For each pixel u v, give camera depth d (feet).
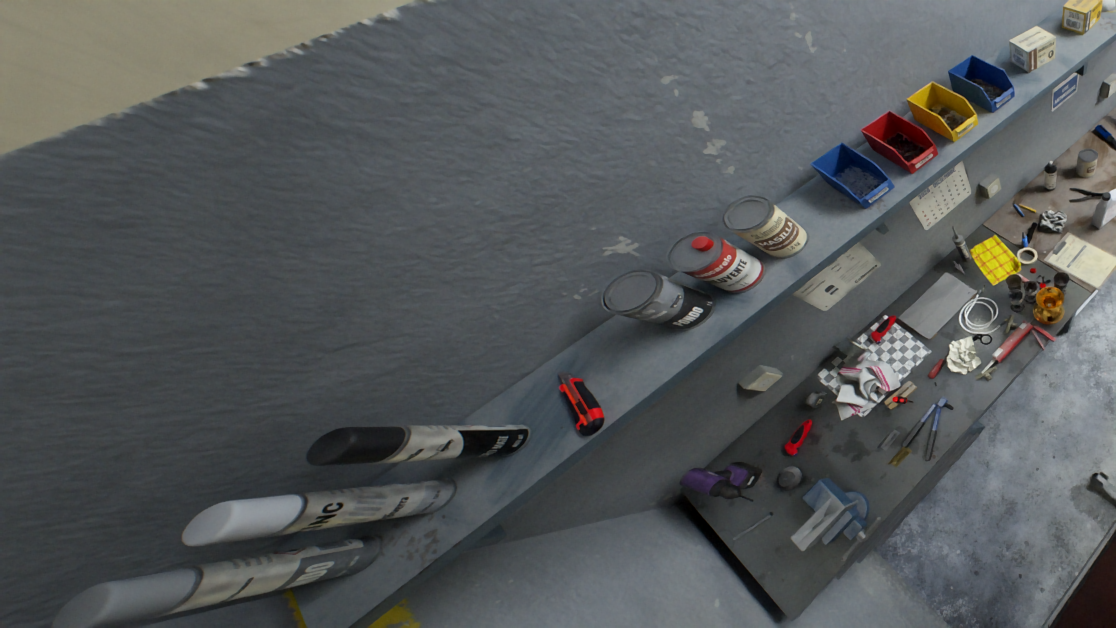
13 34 1.026
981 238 6.054
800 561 4.238
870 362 5.201
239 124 1.321
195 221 1.370
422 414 2.230
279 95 1.341
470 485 2.225
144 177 1.261
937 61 3.423
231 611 2.114
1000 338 5.329
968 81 3.338
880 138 3.305
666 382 2.477
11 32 1.023
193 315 1.484
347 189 1.564
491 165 1.817
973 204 5.585
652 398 2.474
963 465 7.273
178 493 1.735
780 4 2.272
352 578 2.037
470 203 1.844
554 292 2.339
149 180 1.269
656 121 2.183
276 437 1.853
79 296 1.303
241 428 1.753
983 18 3.507
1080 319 8.526
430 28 1.475
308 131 1.422
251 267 1.512
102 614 1.471
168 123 1.236
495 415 2.395
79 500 1.554
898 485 4.552
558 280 2.315
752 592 4.373
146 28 1.133
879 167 3.241
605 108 1.989
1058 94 5.395
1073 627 4.645
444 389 2.233
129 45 1.131
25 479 1.439
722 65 2.249
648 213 2.452
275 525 1.692
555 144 1.934
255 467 1.864
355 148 1.518
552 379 2.490
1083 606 4.866
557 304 2.392
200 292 1.465
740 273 2.601
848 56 2.783
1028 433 7.504
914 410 4.924
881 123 3.210
